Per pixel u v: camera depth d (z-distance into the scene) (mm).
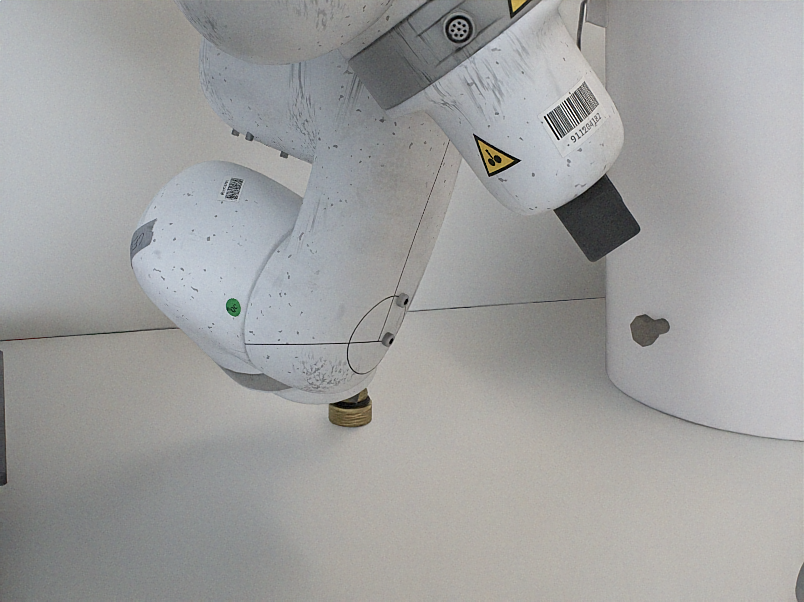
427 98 310
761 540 473
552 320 849
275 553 447
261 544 455
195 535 461
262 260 409
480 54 299
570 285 918
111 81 731
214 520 476
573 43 325
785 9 528
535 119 306
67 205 740
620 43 619
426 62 303
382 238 395
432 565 441
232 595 412
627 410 640
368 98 380
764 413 595
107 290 766
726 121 560
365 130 381
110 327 774
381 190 387
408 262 416
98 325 770
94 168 741
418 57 303
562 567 443
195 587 418
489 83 302
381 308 412
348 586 422
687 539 472
